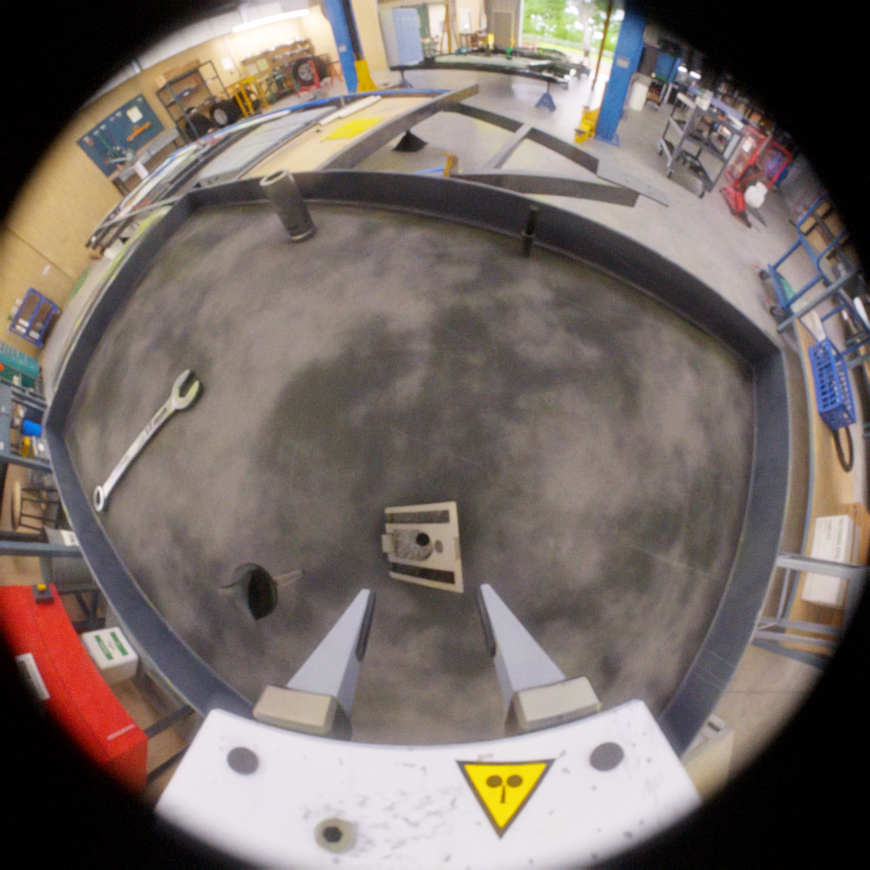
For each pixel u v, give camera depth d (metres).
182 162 1.569
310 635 0.156
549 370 0.188
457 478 0.175
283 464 0.188
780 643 0.403
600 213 1.317
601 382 0.182
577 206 1.340
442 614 0.155
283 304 0.227
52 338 2.086
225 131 1.565
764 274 1.061
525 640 0.069
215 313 0.237
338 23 1.001
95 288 0.257
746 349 0.164
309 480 0.184
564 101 2.153
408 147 1.671
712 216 1.331
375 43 2.827
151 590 0.169
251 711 0.133
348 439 0.188
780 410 0.126
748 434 0.156
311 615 0.160
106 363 0.255
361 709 0.138
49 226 1.349
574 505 0.164
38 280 1.617
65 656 0.297
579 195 0.875
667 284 0.179
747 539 0.130
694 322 0.188
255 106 3.058
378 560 0.167
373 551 0.168
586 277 0.207
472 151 1.596
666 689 0.113
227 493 0.187
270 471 0.188
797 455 0.795
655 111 2.497
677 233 1.258
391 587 0.162
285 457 0.189
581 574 0.152
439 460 0.179
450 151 1.612
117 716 0.290
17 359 1.290
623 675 0.126
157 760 0.374
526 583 0.155
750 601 0.098
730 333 0.167
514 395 0.186
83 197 1.666
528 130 0.967
